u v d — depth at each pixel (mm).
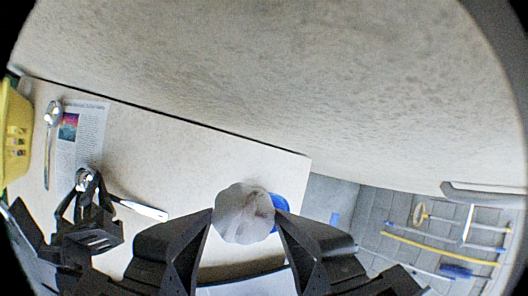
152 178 203
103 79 102
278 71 65
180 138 221
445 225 733
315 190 1404
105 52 56
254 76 74
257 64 63
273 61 59
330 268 59
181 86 103
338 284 51
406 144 104
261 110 122
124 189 183
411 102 54
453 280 452
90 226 92
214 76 81
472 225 496
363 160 224
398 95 54
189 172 227
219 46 54
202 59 65
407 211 1096
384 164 210
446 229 713
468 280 326
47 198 95
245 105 119
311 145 213
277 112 118
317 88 71
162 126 210
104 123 168
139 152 195
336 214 1503
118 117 179
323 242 67
